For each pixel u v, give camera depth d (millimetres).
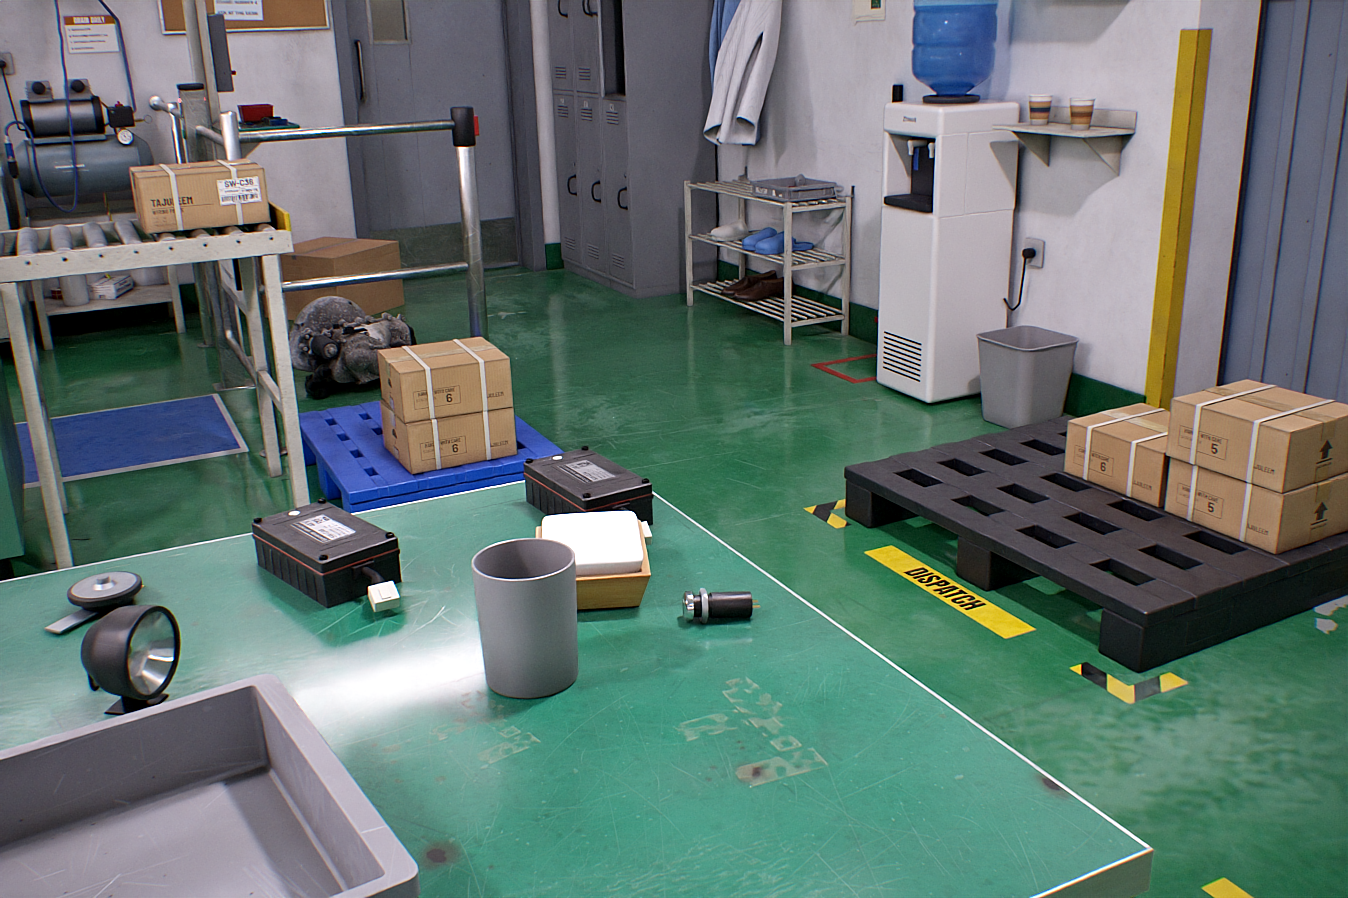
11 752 751
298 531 1136
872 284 4937
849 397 4298
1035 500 3043
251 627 1055
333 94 5919
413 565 1168
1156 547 2731
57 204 5521
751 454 3768
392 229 6421
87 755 774
